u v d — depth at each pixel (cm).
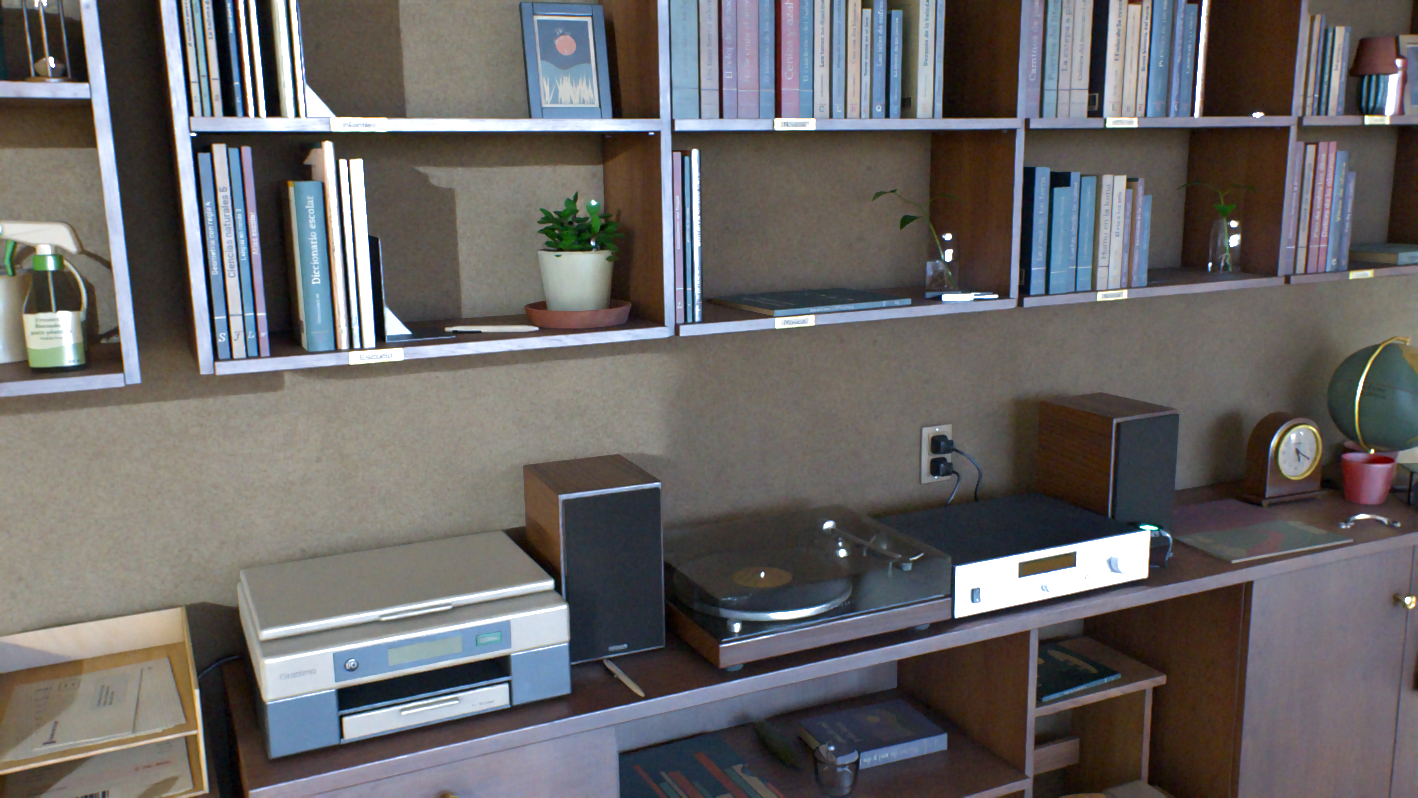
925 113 203.5
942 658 236.0
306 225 164.1
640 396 216.7
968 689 229.4
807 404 232.5
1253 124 234.6
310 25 182.3
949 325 244.1
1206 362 277.7
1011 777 215.4
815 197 225.3
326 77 184.5
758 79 189.0
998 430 254.4
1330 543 240.5
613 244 189.2
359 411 195.4
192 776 161.8
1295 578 236.5
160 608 187.4
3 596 177.8
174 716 159.9
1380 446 275.7
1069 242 222.9
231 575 191.2
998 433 254.6
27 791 158.7
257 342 166.2
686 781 213.2
